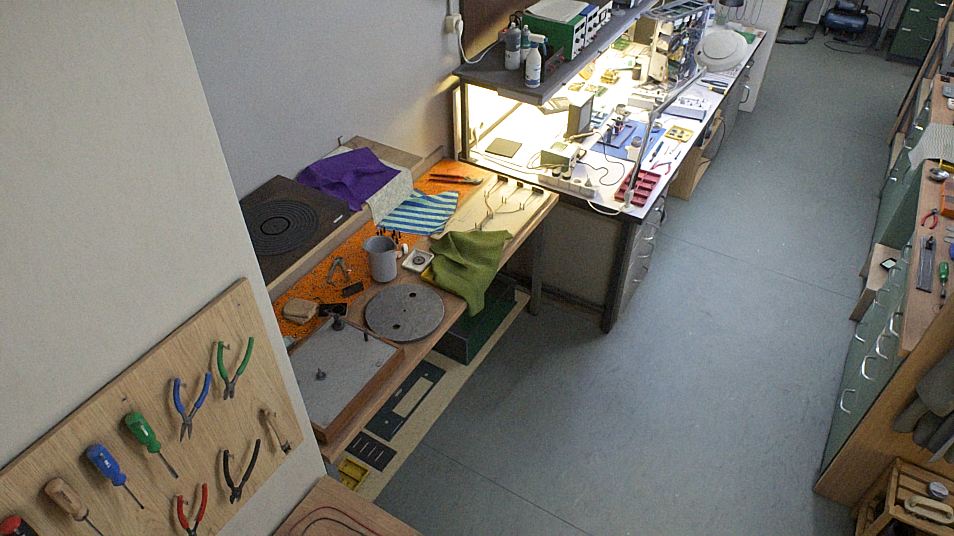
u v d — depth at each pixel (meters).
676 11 3.318
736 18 4.661
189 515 1.384
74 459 1.065
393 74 2.563
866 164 4.453
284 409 1.559
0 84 0.787
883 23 6.057
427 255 2.568
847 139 4.707
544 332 3.322
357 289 2.407
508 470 2.734
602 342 3.264
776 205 4.107
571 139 3.047
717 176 4.362
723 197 4.179
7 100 0.801
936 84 3.436
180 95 1.023
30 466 0.994
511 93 2.716
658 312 3.414
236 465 1.469
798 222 3.972
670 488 2.655
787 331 3.295
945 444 1.961
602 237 2.984
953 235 2.461
